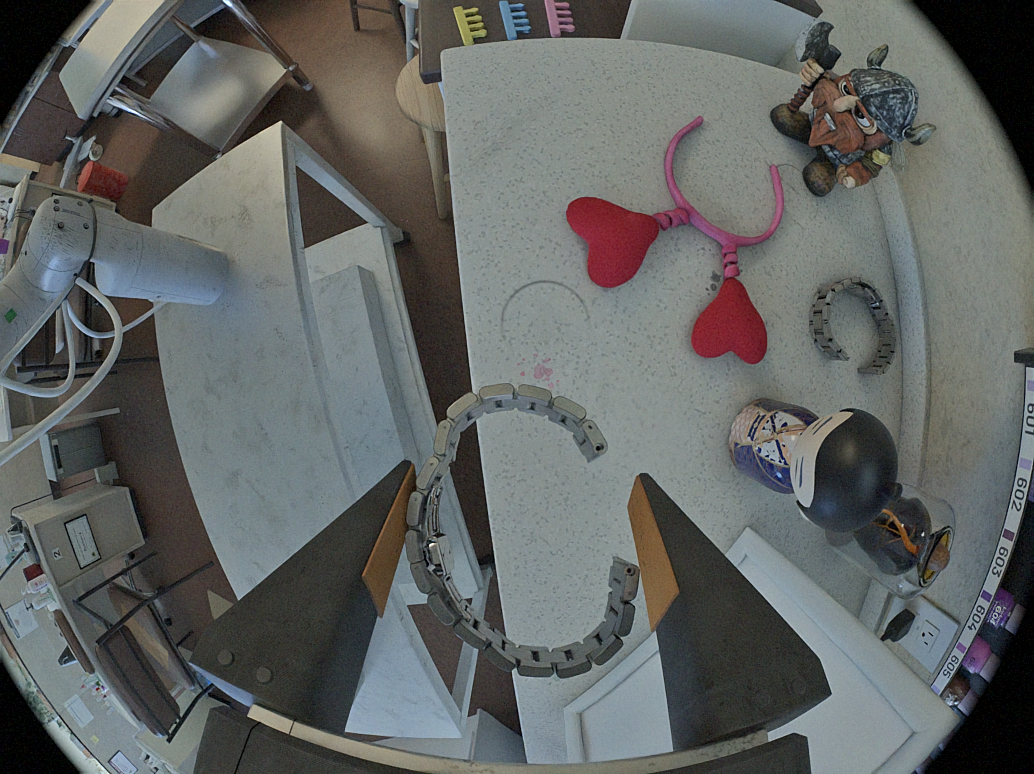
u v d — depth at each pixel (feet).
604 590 0.912
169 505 4.316
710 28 0.861
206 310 1.503
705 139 0.776
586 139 0.799
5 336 0.338
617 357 0.852
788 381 0.830
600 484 0.883
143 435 4.229
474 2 1.154
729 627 0.240
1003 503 0.308
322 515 1.565
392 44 3.459
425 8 1.168
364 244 3.056
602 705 0.865
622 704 0.806
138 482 4.341
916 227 0.616
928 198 0.516
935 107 0.303
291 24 3.428
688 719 0.203
